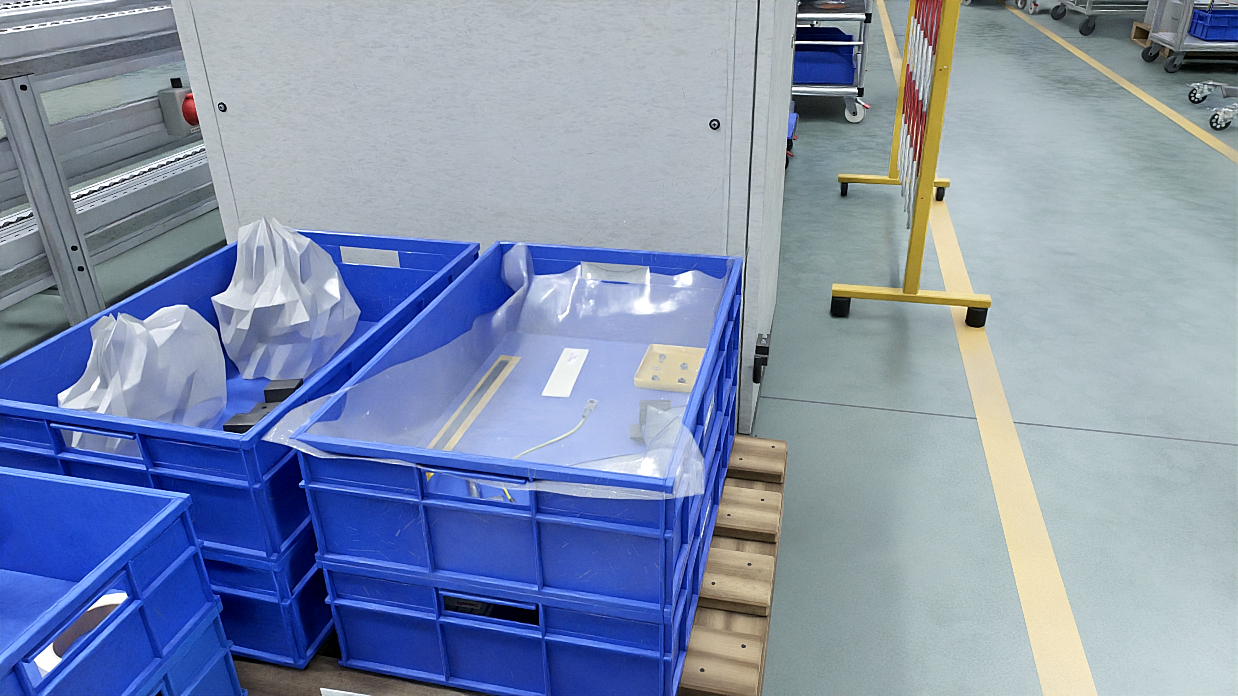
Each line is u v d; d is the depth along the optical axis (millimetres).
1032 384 1905
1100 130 3985
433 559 928
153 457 945
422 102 1421
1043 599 1318
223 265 1392
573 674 957
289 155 1523
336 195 1536
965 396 1864
